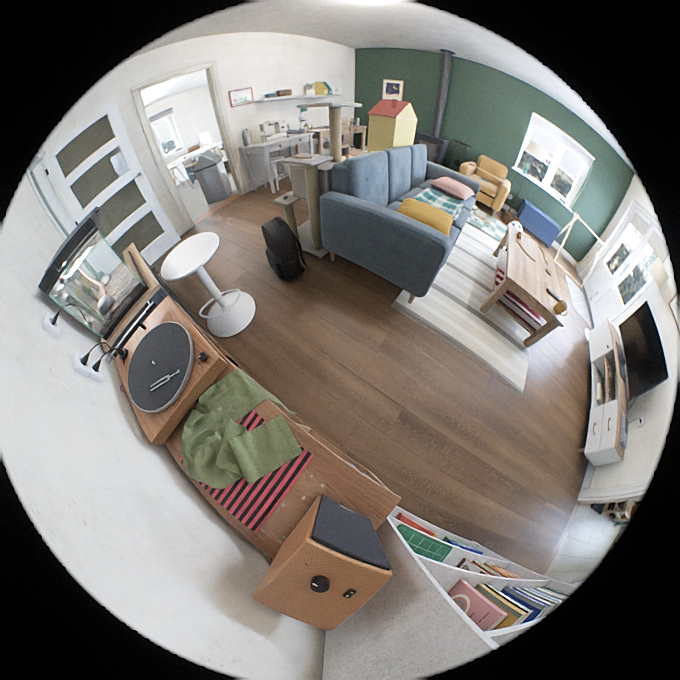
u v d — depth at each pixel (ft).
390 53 3.034
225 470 1.423
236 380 1.810
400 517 2.362
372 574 0.530
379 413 3.568
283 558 0.670
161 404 1.386
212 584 0.540
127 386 1.517
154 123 5.635
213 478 1.371
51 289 0.707
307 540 0.638
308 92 5.147
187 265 2.750
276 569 0.584
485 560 1.192
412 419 3.485
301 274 5.114
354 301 4.684
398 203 4.394
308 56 3.177
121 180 2.875
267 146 5.601
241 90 3.508
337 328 4.374
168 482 1.233
